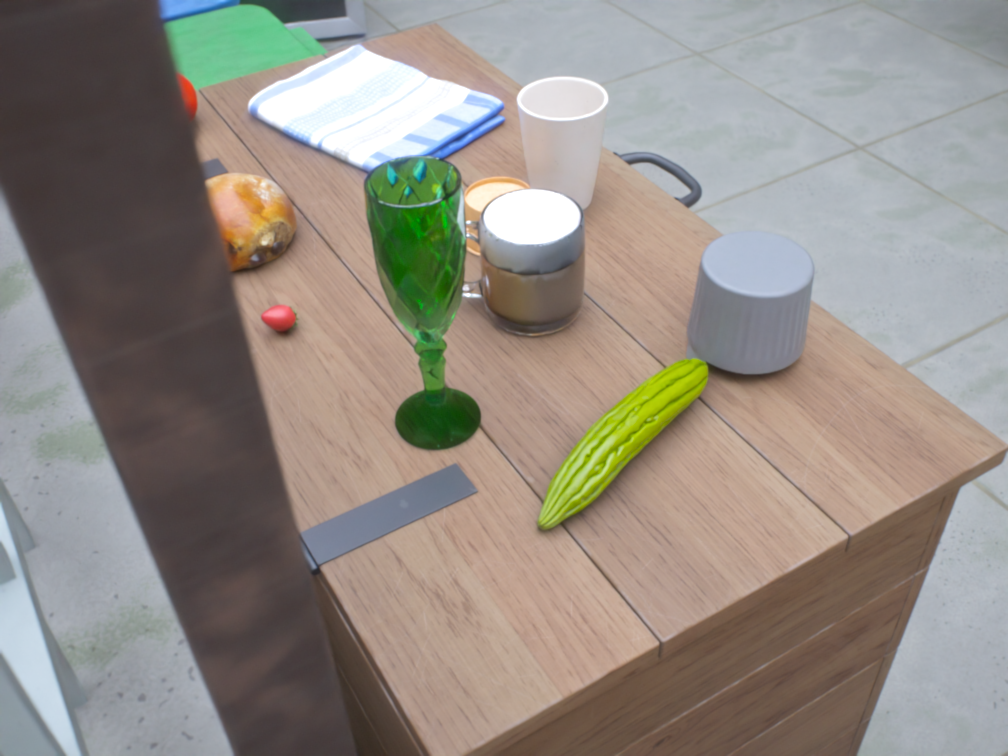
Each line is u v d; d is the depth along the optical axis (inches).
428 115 42.86
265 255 36.39
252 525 11.55
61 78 7.78
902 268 69.06
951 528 53.01
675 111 85.60
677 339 32.98
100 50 7.81
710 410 30.61
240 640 12.57
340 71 46.01
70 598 23.24
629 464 29.12
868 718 38.92
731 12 99.32
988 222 72.71
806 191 76.23
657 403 28.88
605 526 27.52
